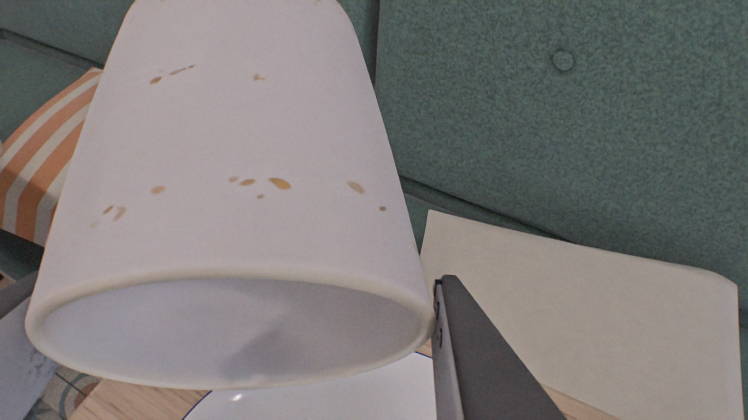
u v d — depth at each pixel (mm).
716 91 507
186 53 106
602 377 501
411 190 808
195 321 152
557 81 584
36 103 936
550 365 512
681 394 491
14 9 998
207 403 266
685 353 519
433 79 658
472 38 602
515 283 579
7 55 1041
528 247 619
